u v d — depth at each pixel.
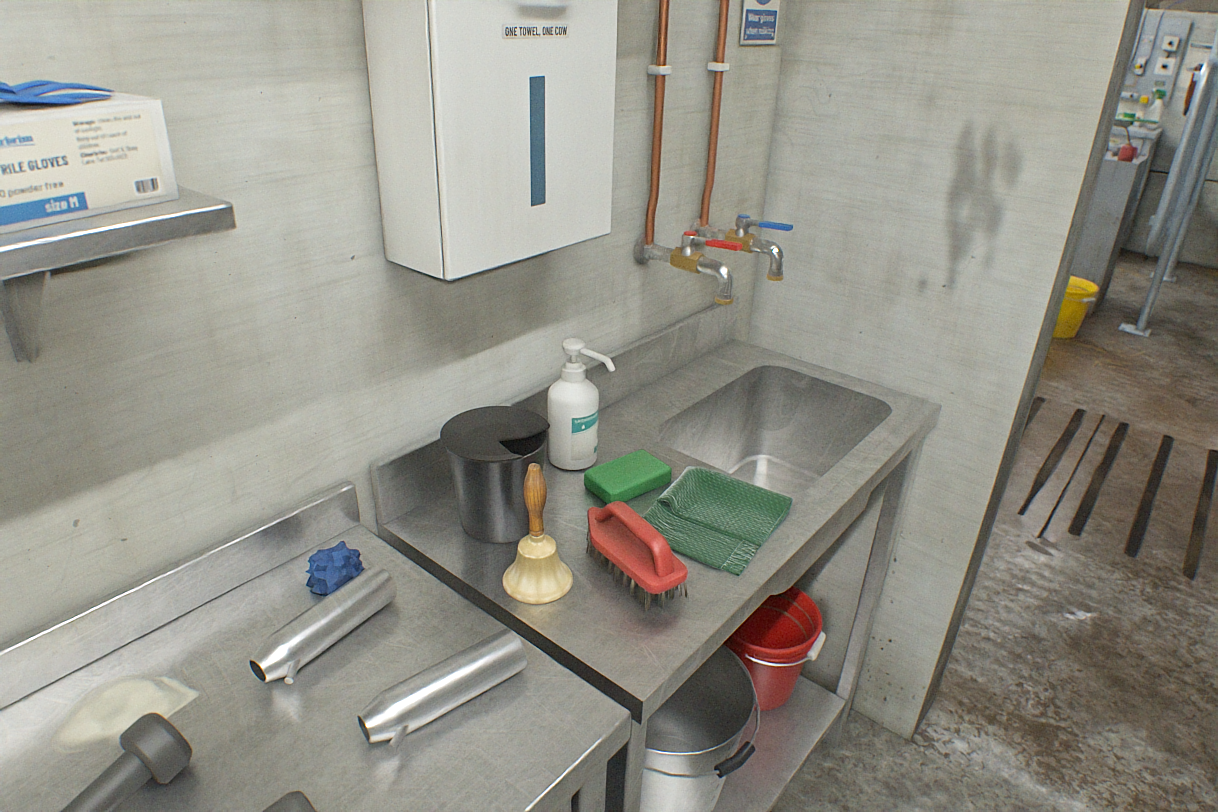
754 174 1.471
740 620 0.899
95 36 0.600
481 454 0.926
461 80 0.751
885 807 1.605
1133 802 1.609
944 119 1.268
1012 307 1.300
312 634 0.749
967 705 1.853
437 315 0.979
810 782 1.659
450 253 0.811
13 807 0.604
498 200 0.839
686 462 1.156
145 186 0.529
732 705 1.430
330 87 0.771
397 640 0.795
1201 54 4.951
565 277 1.146
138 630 0.777
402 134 0.791
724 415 1.425
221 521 0.833
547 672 0.763
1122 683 1.915
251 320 0.788
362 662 0.766
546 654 0.785
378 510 0.993
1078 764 1.699
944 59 1.236
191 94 0.672
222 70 0.686
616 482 1.055
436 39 0.714
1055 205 1.204
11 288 0.585
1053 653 2.009
